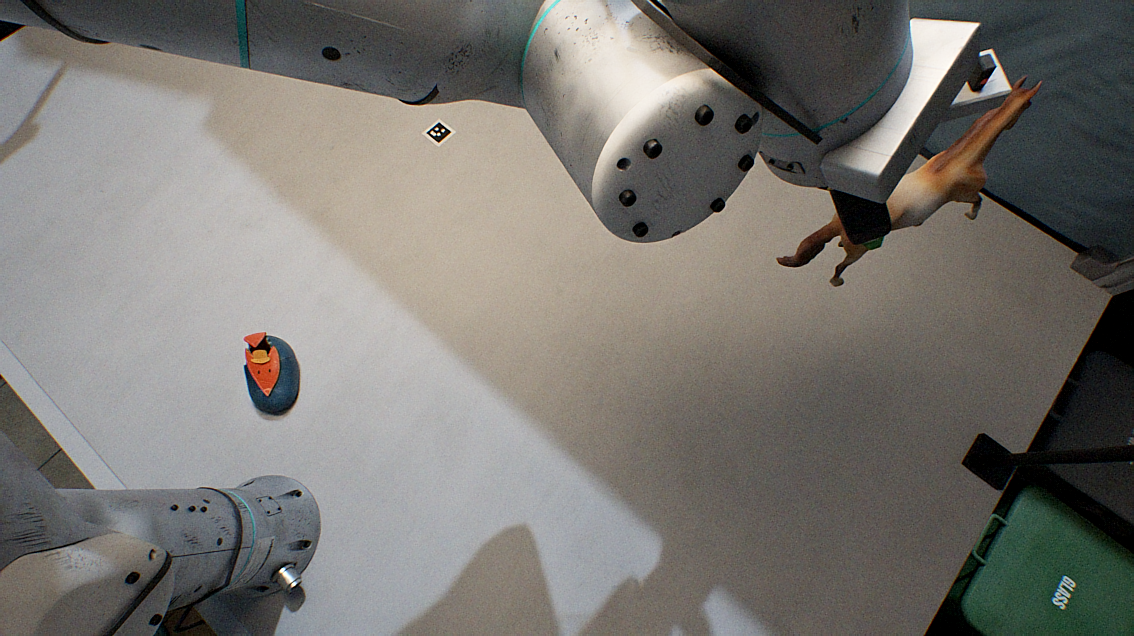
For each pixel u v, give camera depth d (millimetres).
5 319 765
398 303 783
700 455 717
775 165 327
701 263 813
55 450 1514
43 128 876
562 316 780
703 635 645
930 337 779
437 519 685
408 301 784
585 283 799
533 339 768
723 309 788
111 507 423
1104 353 1225
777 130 276
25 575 269
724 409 738
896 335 779
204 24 202
